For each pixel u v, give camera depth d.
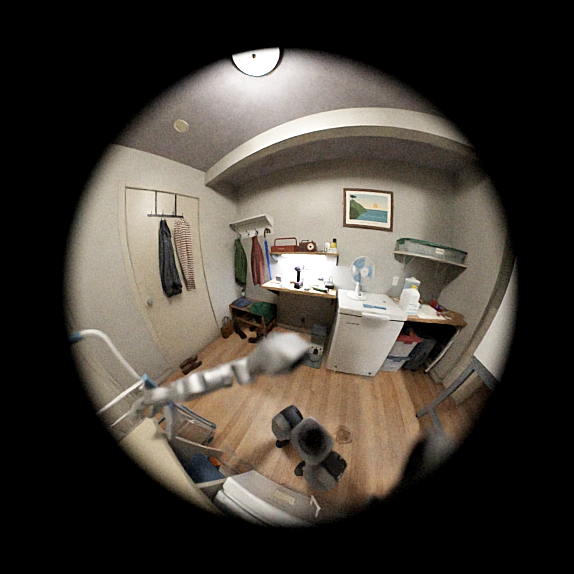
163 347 0.777
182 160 0.586
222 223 1.416
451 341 0.509
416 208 0.705
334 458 0.149
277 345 0.168
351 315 0.833
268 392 0.888
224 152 0.701
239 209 1.570
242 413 0.666
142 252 0.575
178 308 0.992
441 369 0.541
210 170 0.876
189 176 0.766
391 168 0.670
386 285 1.110
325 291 1.041
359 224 1.037
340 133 0.436
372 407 0.632
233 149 0.694
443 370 0.511
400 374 0.836
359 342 0.861
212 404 0.677
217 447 0.366
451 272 0.626
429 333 0.727
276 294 1.770
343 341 0.921
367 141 0.527
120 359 0.103
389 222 0.894
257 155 0.703
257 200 1.412
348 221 1.080
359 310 0.788
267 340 0.179
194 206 0.969
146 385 0.156
